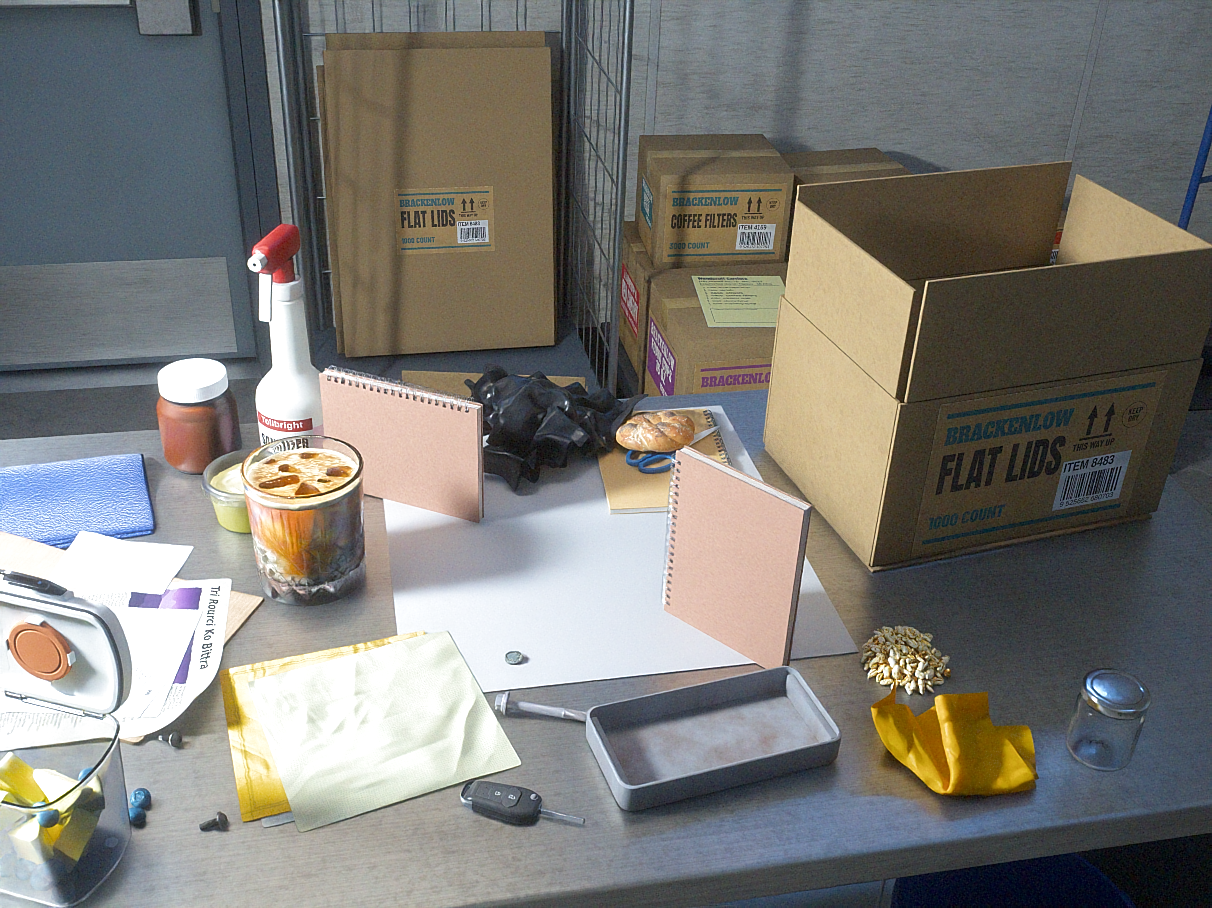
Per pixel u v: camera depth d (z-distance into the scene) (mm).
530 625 1246
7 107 3130
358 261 3185
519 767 1088
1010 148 3612
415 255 3209
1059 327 1254
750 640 1206
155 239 3368
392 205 3153
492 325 3314
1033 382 1279
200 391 1399
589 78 3273
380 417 1368
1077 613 1296
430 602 1270
